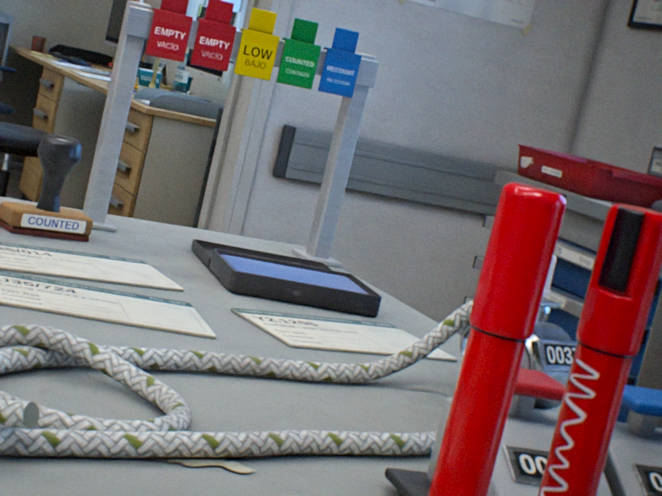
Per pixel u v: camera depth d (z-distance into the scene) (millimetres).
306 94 3470
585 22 3726
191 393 622
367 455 586
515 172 3715
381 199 3605
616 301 400
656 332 2497
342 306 902
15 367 585
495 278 389
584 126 3747
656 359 2509
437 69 3591
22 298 726
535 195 384
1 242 870
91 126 6661
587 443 406
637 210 397
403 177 3593
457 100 3630
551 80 3723
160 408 581
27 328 596
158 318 751
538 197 384
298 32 1050
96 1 8121
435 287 3717
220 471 521
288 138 3452
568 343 682
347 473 554
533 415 534
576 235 2748
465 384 394
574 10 3707
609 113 3652
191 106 5248
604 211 2631
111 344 680
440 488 397
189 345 715
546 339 674
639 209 401
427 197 3631
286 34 3419
